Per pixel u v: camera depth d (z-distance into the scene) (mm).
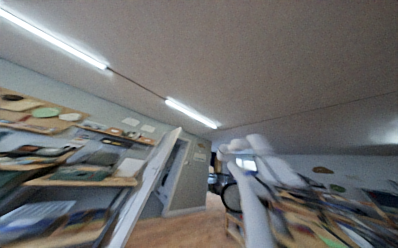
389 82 783
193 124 2263
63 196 1047
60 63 1160
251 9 549
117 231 879
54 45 953
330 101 1046
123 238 736
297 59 737
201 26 650
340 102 1038
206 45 747
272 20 575
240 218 1386
